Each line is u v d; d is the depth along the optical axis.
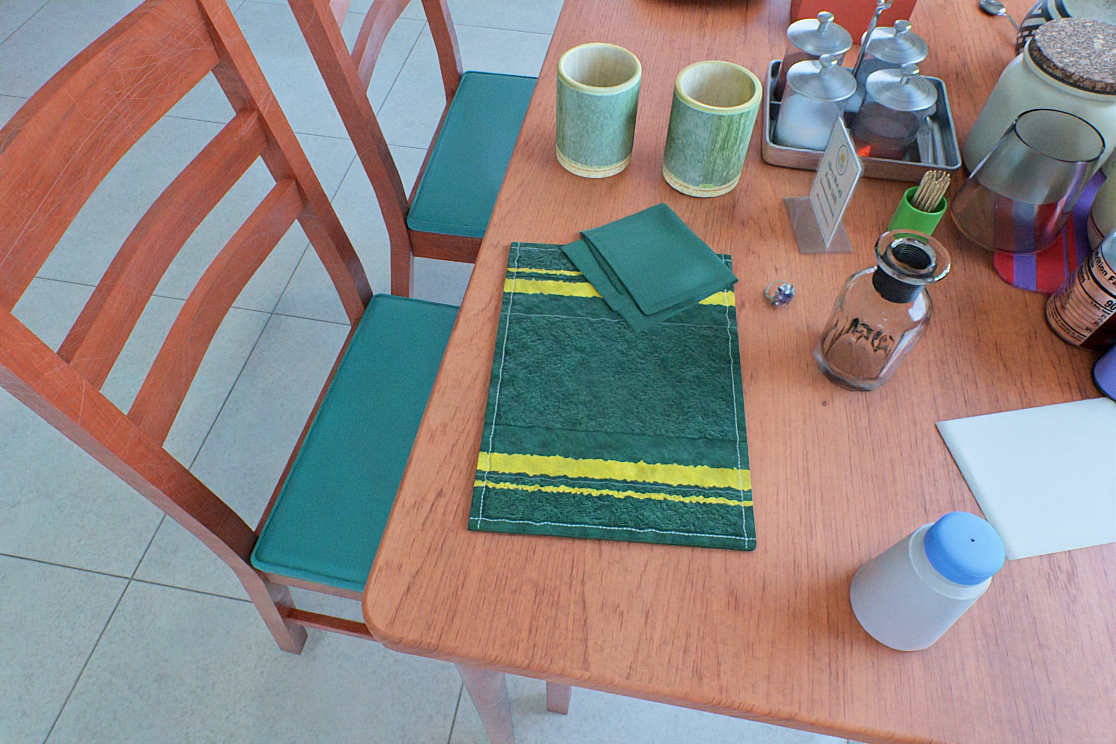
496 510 0.524
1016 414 0.579
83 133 0.603
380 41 1.078
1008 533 0.523
